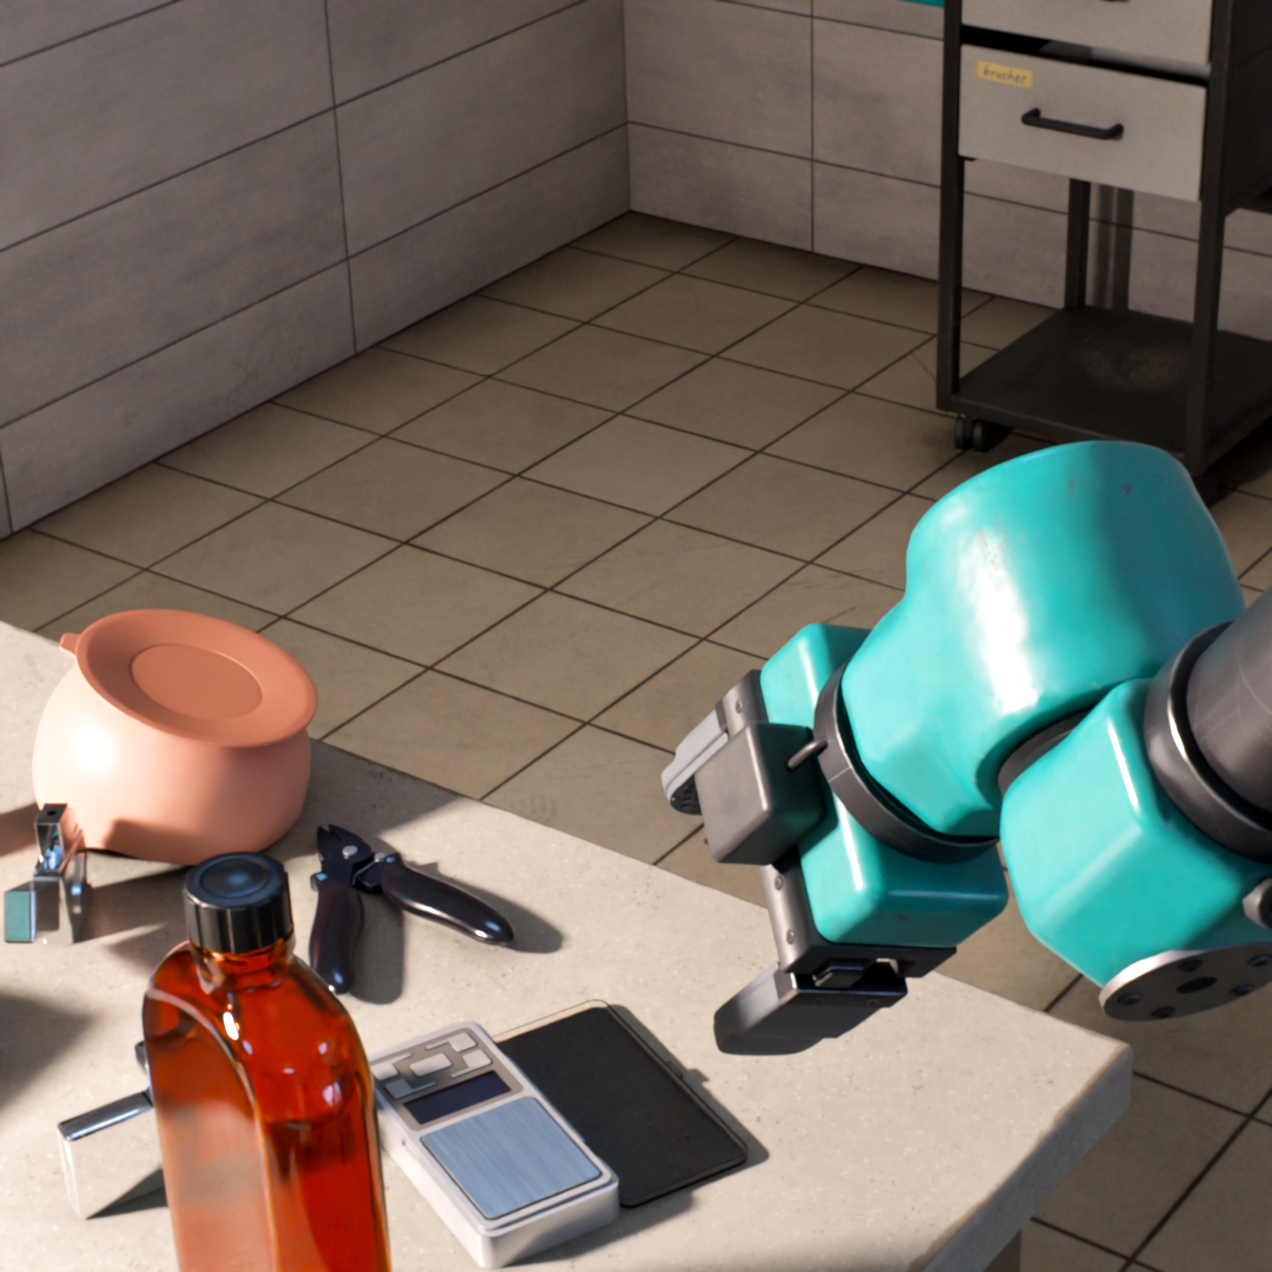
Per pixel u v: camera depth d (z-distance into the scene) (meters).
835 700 0.838
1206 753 0.694
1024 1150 1.064
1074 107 3.088
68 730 1.229
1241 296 3.600
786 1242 1.024
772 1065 1.113
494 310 3.835
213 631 1.290
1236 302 3.608
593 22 3.940
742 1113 1.088
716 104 3.961
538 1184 1.029
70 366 3.301
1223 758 0.689
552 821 2.738
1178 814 0.702
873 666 0.816
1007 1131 1.074
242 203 3.463
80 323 3.295
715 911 1.205
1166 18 2.979
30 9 3.107
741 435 3.472
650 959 1.177
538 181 3.935
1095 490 0.766
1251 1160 2.276
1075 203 3.502
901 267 3.891
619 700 2.932
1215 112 2.992
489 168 3.838
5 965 1.188
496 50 3.783
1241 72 2.995
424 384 3.633
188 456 3.470
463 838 1.260
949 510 0.783
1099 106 3.069
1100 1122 1.108
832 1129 1.078
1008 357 3.440
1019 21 3.083
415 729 2.895
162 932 1.205
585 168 4.016
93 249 3.281
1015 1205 1.059
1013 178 3.726
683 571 3.172
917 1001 1.146
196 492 3.383
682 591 3.131
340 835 1.252
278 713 1.249
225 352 3.510
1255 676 0.673
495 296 3.877
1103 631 0.748
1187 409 3.166
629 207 4.129
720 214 4.038
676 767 0.938
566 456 3.436
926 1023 1.133
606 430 3.496
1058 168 3.132
